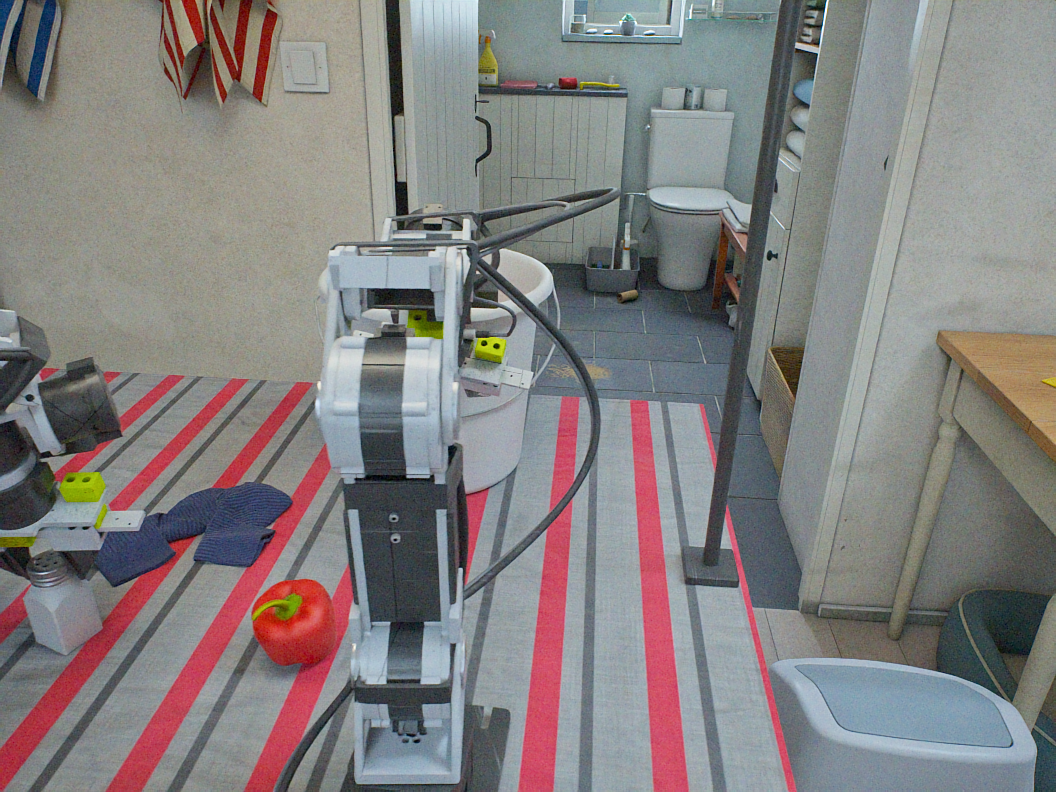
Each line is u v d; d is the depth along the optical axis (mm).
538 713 763
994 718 1041
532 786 692
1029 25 1390
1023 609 1728
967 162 1493
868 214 1746
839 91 2376
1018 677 1698
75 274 1735
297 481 1118
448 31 1935
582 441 1233
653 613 890
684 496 1101
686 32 4151
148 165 1620
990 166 1493
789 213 2540
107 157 1619
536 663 820
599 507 1074
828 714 1040
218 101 1415
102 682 788
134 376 1413
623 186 4509
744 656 834
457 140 2147
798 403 2222
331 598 903
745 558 2153
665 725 753
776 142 740
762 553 2174
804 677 1135
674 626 872
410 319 742
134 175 1631
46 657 816
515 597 910
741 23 4113
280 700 771
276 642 771
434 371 466
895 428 1734
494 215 735
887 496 1806
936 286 1596
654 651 838
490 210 730
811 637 1889
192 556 966
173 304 1746
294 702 769
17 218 1691
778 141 740
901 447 1752
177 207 1652
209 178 1621
